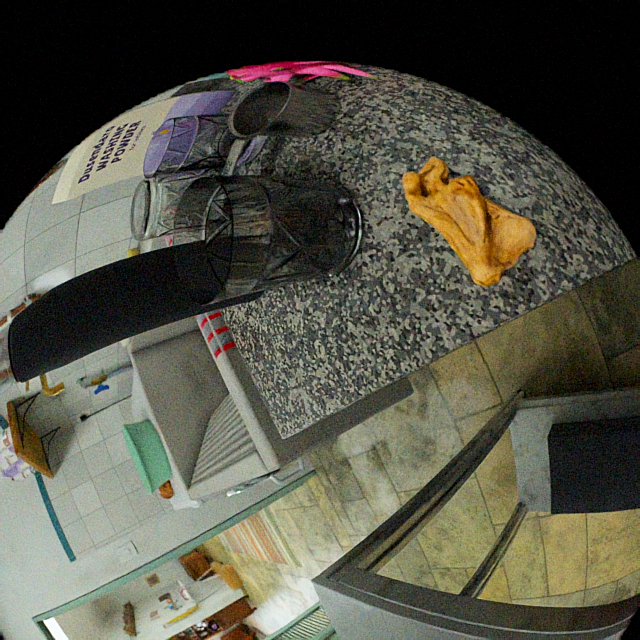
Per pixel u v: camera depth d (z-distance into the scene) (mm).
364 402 551
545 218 93
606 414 582
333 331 248
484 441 696
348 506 1948
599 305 560
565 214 79
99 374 1118
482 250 125
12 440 706
